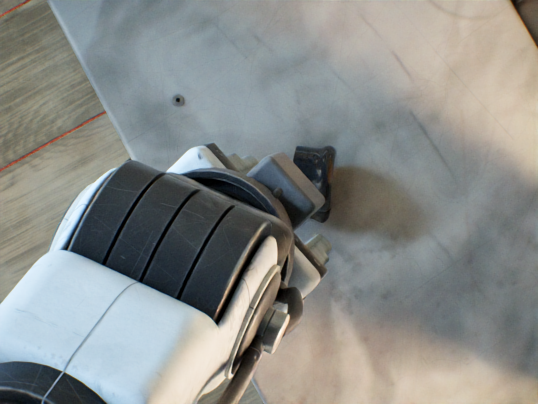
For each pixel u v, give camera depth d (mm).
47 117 1627
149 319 430
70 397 401
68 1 889
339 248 878
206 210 474
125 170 480
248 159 722
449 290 877
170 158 882
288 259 558
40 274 434
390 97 886
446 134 884
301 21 889
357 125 884
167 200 472
